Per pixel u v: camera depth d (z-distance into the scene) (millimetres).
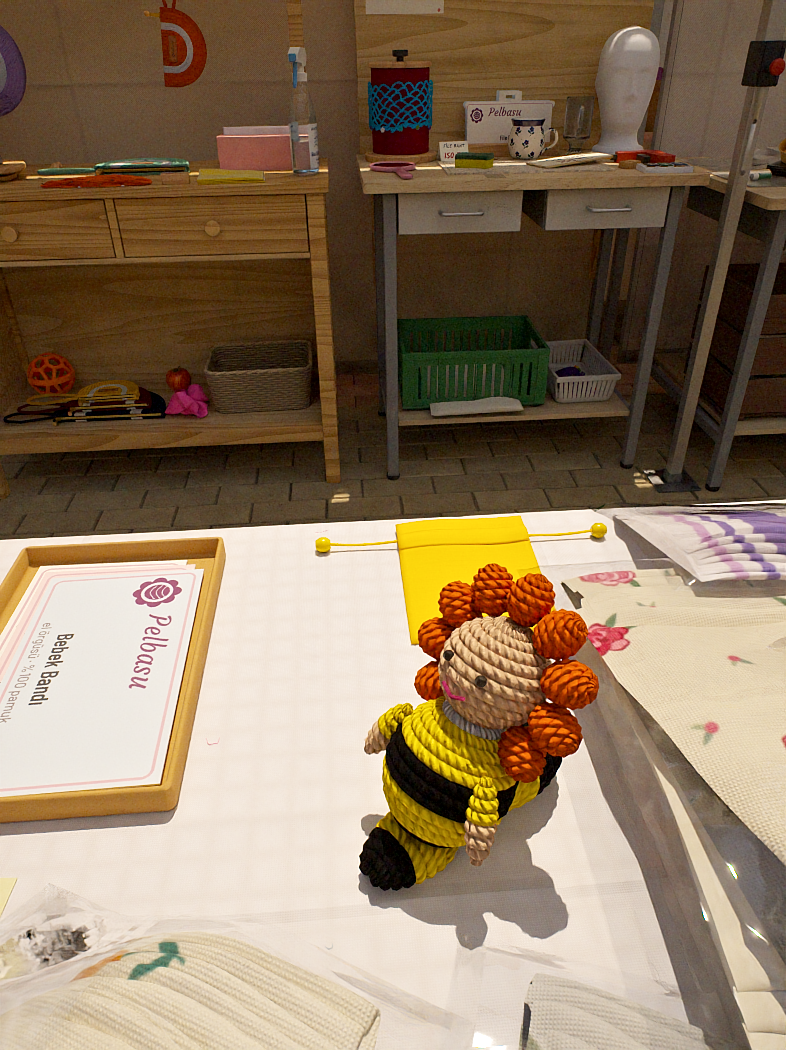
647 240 2348
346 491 2048
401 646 422
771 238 1671
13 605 452
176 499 2023
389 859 294
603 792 339
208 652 420
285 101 2067
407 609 447
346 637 429
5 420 2006
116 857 315
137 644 414
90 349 2224
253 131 1817
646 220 1765
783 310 1820
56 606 443
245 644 425
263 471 2150
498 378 2029
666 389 2269
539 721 268
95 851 317
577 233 2324
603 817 328
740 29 2056
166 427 1992
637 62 1807
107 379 2278
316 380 2259
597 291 2285
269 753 360
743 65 2105
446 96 2003
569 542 508
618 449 2241
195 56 1778
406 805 283
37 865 312
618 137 1934
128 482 2104
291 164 1817
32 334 2187
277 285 2164
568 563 487
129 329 2200
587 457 2198
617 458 2191
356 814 330
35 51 1961
